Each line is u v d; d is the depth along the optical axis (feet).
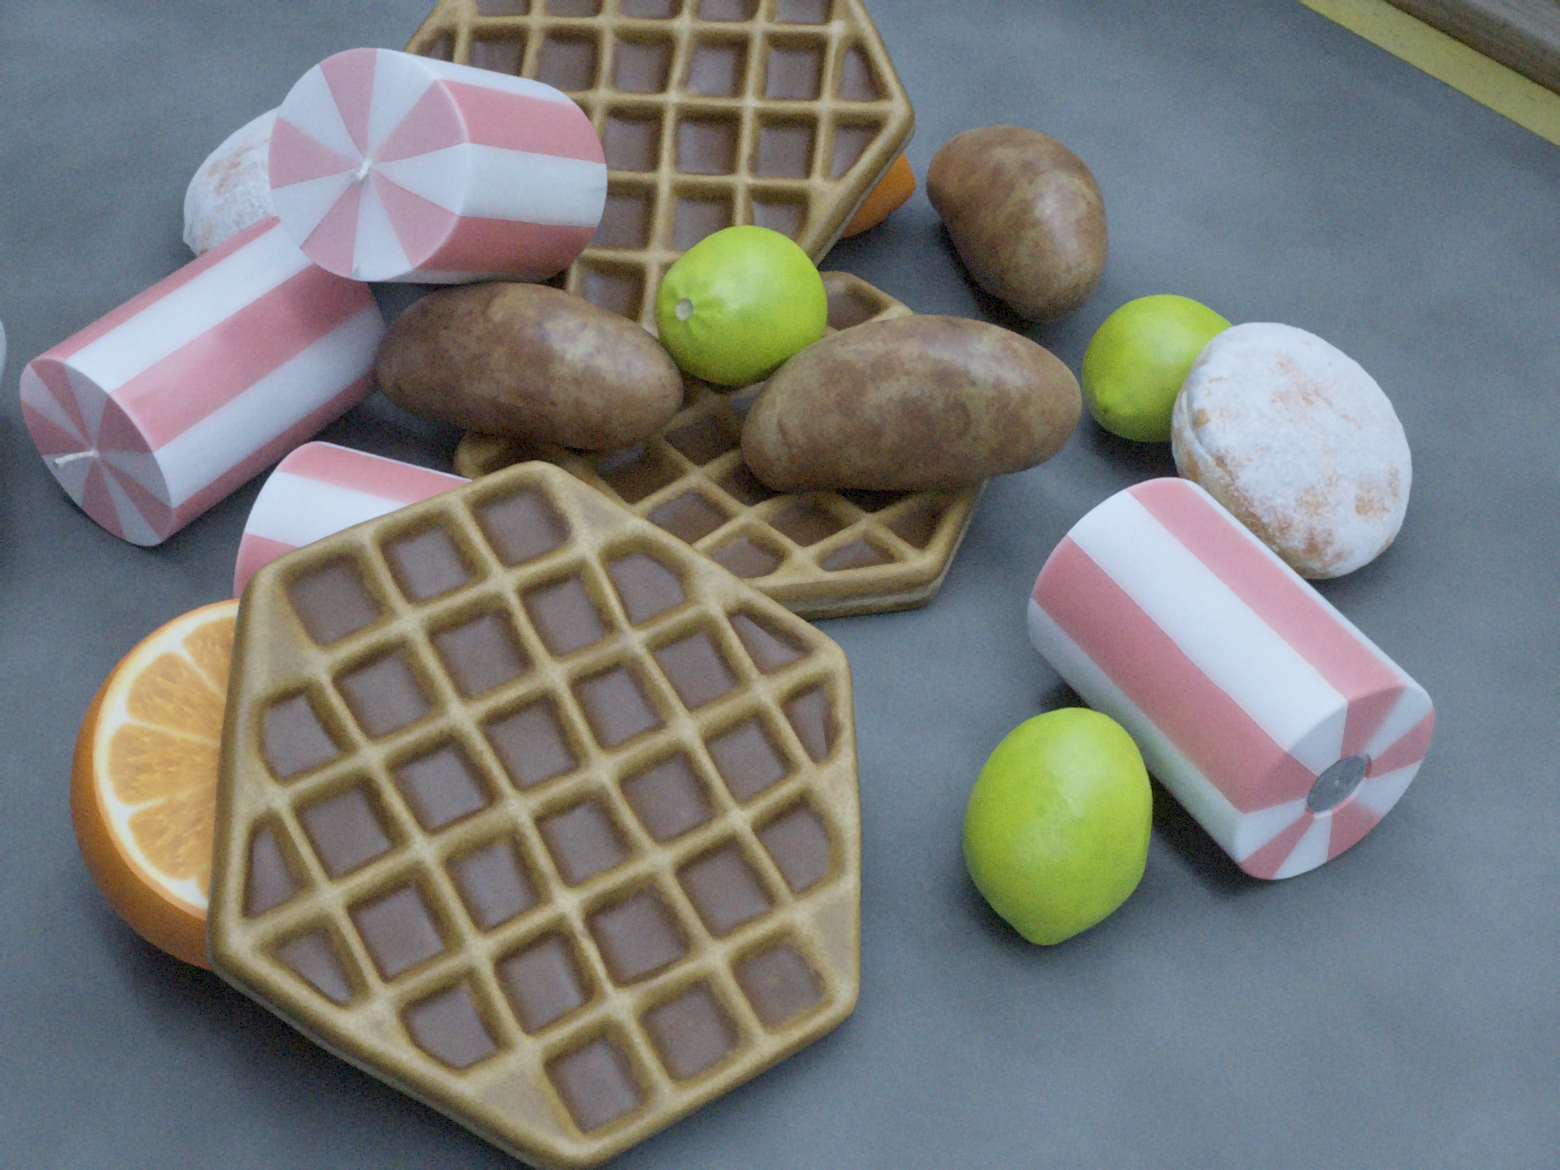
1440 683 2.335
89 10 3.334
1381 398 2.442
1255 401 2.352
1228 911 2.114
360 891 1.867
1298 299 2.826
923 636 2.380
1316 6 3.364
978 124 3.121
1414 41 3.291
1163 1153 1.922
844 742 2.076
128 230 2.918
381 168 2.279
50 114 3.123
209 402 2.374
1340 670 2.017
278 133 2.314
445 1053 1.851
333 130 2.292
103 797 1.884
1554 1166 1.915
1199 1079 1.977
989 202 2.703
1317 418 2.361
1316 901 2.123
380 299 2.812
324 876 1.861
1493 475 2.579
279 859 1.868
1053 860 1.989
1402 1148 1.927
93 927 2.090
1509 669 2.350
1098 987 2.049
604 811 1.979
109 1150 1.916
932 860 2.156
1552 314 2.807
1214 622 2.076
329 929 1.852
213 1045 1.995
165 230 2.919
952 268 2.870
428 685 1.967
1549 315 2.805
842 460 2.374
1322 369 2.404
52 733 2.269
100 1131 1.930
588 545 2.069
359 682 1.958
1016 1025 2.017
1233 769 2.019
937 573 2.389
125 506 2.432
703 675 2.075
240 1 3.357
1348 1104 1.959
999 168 2.713
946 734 2.277
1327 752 2.025
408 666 1.973
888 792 2.219
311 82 2.295
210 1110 1.946
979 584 2.439
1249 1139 1.933
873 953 2.075
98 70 3.210
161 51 3.249
